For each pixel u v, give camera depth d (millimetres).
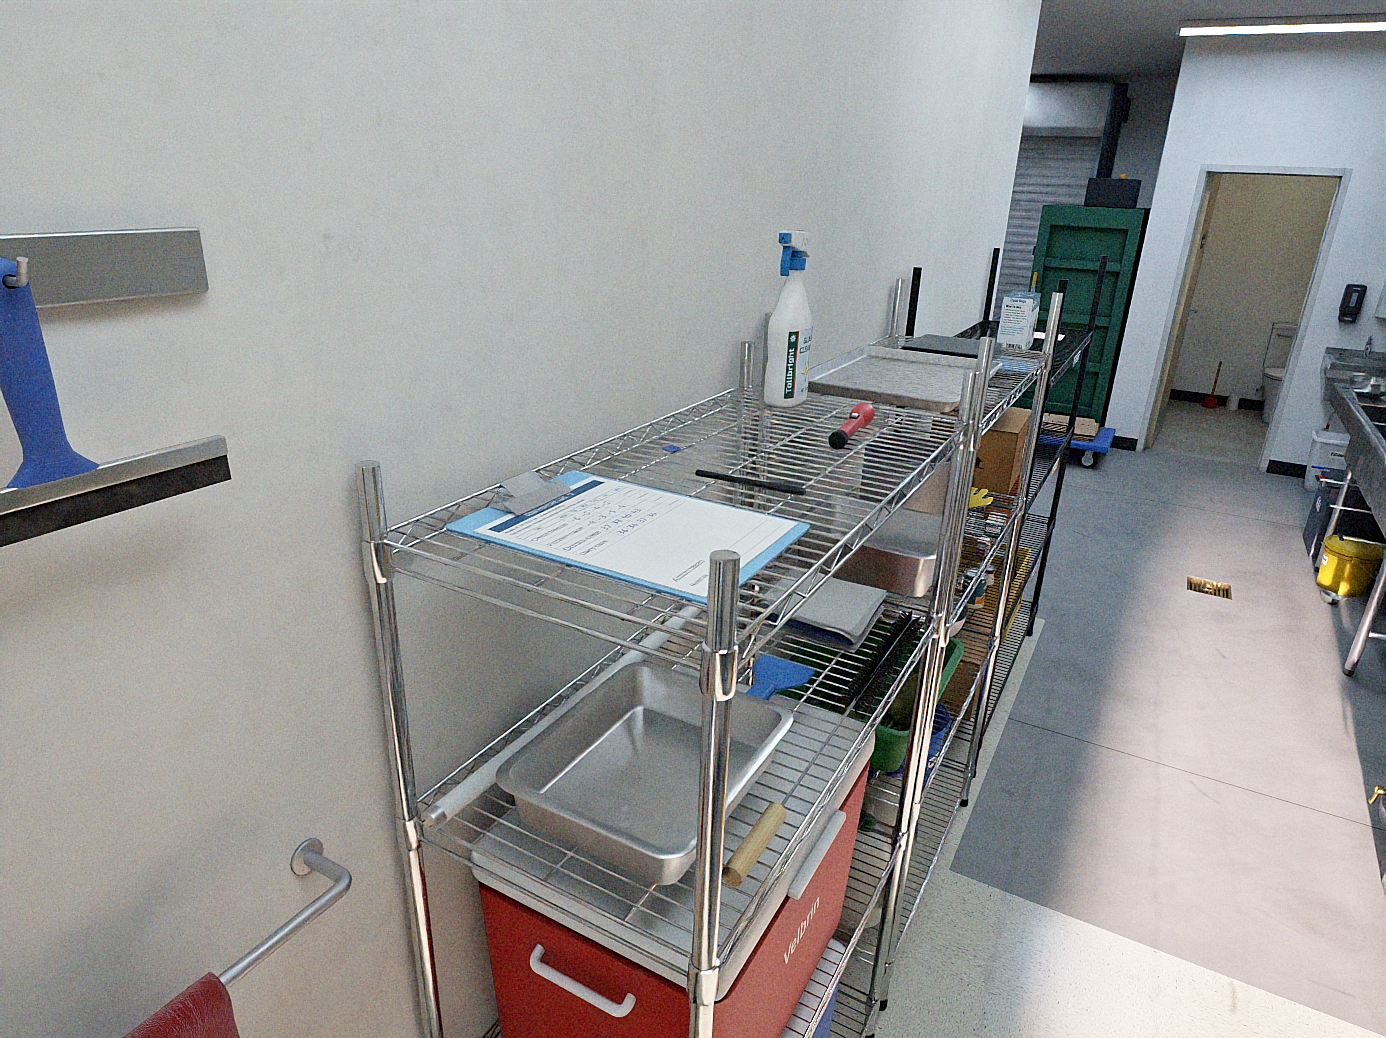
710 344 1501
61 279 602
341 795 959
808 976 1386
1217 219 7678
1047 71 7526
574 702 1213
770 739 1081
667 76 1217
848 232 1975
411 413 932
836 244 1925
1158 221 6040
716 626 695
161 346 685
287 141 741
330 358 827
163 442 703
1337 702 3376
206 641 774
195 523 742
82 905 723
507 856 1104
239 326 739
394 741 975
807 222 1758
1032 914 2340
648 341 1322
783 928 1143
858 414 1316
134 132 634
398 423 919
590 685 1252
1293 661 3667
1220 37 5552
